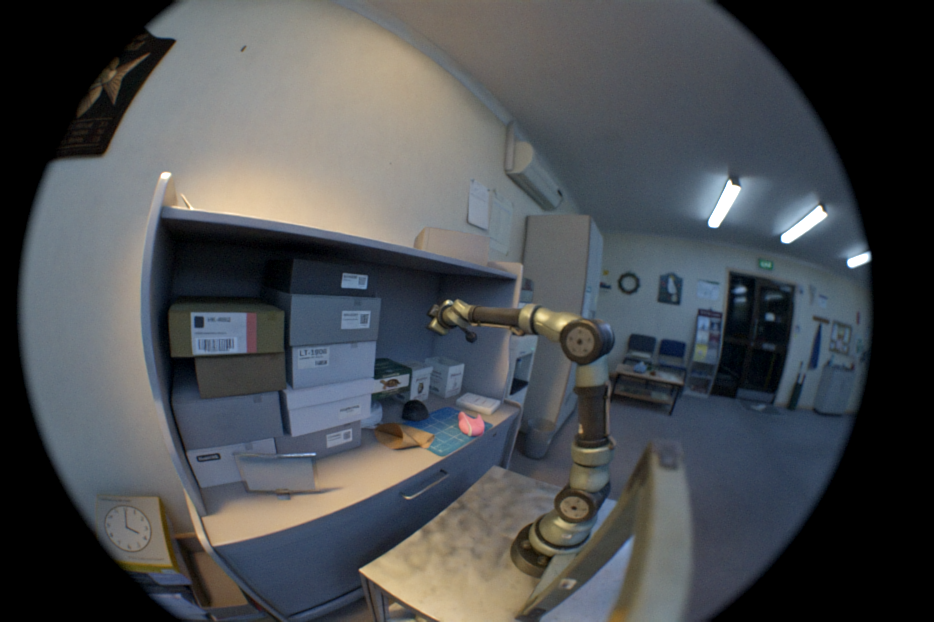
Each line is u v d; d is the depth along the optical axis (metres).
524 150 1.653
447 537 0.445
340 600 0.417
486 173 1.576
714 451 1.341
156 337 0.273
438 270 1.148
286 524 0.334
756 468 0.829
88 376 0.246
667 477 0.113
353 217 0.956
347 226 0.944
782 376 1.801
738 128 0.674
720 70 0.356
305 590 0.346
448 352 1.324
